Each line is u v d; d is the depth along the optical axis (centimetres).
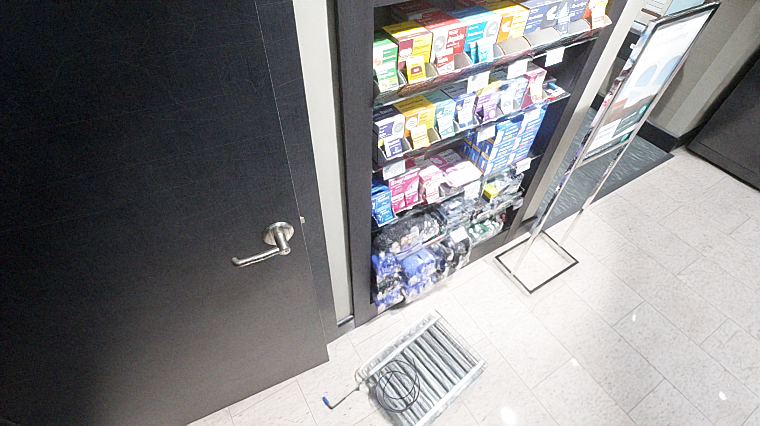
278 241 96.8
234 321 120.7
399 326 193.7
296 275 117.9
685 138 294.8
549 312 201.9
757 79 247.7
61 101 57.8
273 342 142.1
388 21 110.9
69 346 95.8
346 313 178.1
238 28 61.4
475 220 207.7
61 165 64.3
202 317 111.8
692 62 262.7
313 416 164.7
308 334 150.2
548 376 179.7
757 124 256.3
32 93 55.5
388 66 94.4
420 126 115.7
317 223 118.5
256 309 121.4
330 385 173.5
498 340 190.6
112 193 71.9
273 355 149.7
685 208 257.5
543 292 209.9
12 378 94.9
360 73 89.6
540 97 137.7
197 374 133.9
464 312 200.2
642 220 248.7
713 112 294.7
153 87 62.1
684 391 177.2
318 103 91.0
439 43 98.5
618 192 265.6
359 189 118.5
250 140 77.0
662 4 260.2
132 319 99.0
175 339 113.5
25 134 58.7
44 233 71.5
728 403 174.4
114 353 105.6
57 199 68.1
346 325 183.1
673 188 270.4
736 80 270.1
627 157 292.1
